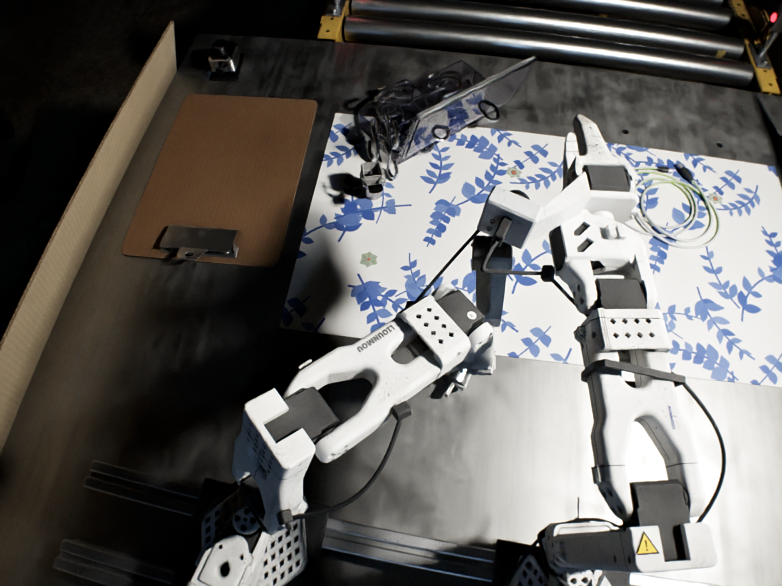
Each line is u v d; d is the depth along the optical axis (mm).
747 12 977
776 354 621
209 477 551
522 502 543
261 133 783
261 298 654
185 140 777
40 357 613
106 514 530
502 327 637
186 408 587
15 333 535
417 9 954
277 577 460
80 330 631
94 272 670
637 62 901
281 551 482
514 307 649
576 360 617
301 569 465
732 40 920
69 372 604
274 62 867
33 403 585
